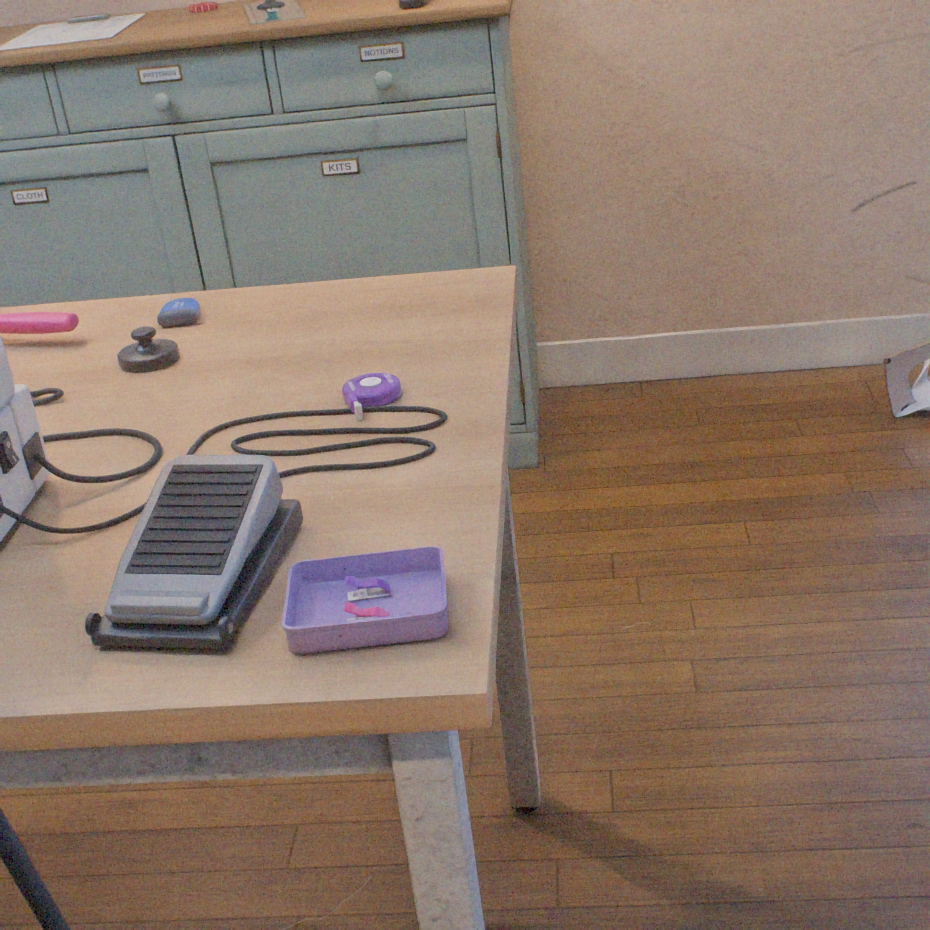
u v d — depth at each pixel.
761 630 2.036
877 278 2.806
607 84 2.654
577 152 2.721
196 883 1.675
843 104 2.644
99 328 1.403
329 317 1.356
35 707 0.789
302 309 1.388
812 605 2.082
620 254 2.817
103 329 1.399
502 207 2.372
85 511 1.017
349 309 1.372
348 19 2.220
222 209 2.412
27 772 0.851
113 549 0.957
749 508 2.378
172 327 1.381
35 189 2.415
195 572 0.844
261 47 2.276
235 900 1.641
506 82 2.334
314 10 2.357
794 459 2.528
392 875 1.650
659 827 1.676
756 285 2.830
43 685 0.809
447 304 1.353
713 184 2.735
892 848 1.601
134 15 2.553
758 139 2.686
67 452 1.121
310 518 0.967
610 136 2.702
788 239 2.779
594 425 2.759
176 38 2.252
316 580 0.874
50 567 0.943
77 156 2.377
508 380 1.164
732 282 2.830
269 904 1.628
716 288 2.839
